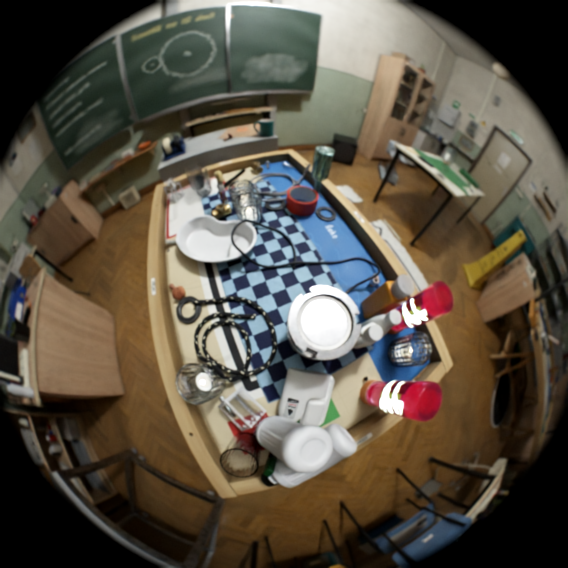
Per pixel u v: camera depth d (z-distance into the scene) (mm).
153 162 1390
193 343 362
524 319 1103
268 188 611
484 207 1821
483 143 1060
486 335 1031
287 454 141
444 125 1621
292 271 457
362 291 442
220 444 264
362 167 2064
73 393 326
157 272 390
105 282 1103
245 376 342
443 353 326
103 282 1101
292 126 1753
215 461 218
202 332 376
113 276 1136
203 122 1181
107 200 1349
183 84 738
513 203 1050
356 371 354
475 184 1057
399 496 441
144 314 1025
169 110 876
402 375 344
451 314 1135
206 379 304
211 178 643
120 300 1049
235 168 663
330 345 255
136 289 1103
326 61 896
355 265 476
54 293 408
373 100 1429
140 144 1103
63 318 451
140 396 768
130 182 1400
